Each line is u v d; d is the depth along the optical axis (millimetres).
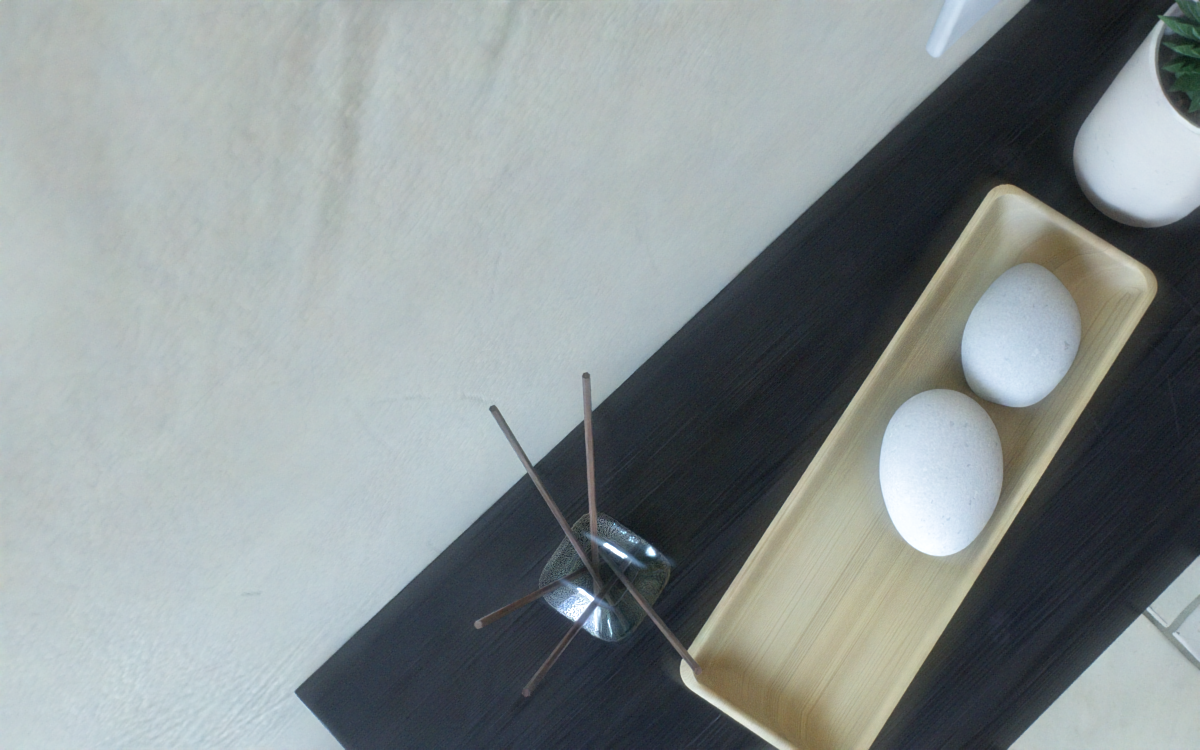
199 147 276
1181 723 1695
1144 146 739
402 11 294
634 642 795
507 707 791
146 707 579
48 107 231
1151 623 1714
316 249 354
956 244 797
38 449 324
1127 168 768
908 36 678
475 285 473
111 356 316
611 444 813
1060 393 794
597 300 619
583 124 430
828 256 829
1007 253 812
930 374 802
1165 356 817
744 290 826
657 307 729
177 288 314
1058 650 792
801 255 829
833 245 830
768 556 776
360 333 426
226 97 269
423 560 786
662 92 464
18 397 299
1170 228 829
